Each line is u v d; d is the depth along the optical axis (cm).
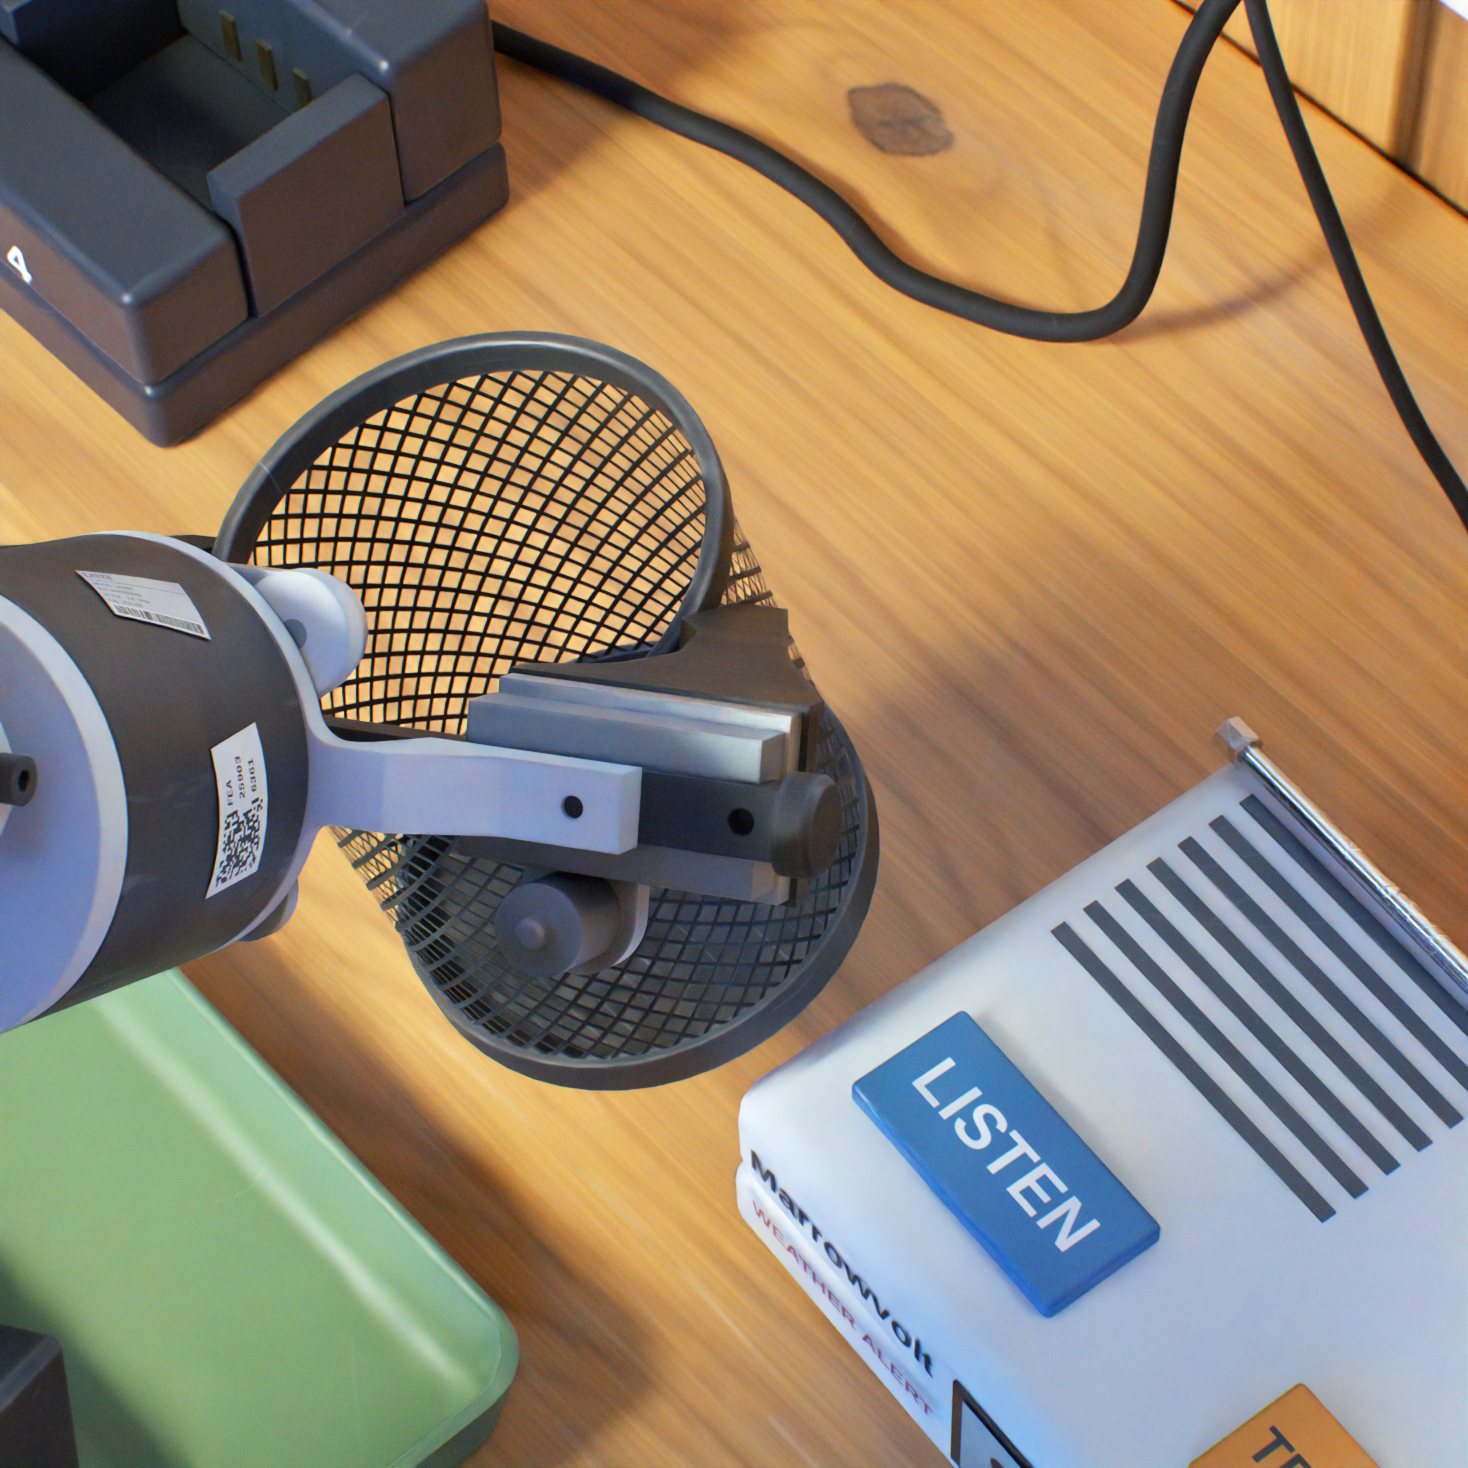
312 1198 68.4
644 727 48.8
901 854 72.8
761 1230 67.5
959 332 79.9
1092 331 78.0
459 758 48.6
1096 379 79.1
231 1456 66.1
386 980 71.7
